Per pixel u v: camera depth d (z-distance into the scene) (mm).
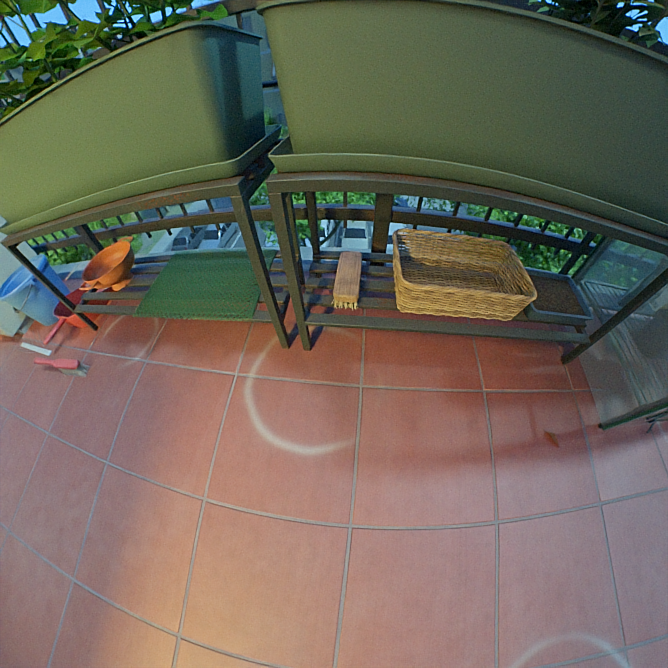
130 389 622
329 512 451
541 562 329
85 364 676
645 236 242
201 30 162
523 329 531
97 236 809
